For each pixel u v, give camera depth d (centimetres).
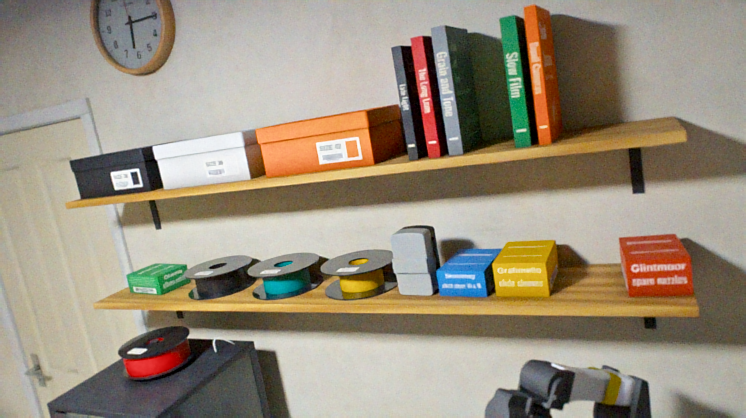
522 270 115.7
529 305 112.1
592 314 106.8
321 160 127.3
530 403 94.9
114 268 199.4
